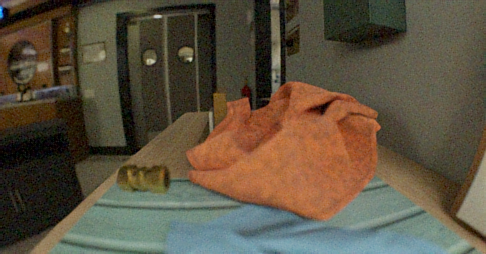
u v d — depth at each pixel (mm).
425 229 112
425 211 132
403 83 266
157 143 355
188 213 158
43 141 1215
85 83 2318
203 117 608
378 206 152
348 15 283
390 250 77
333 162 205
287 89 343
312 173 192
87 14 2101
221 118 255
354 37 332
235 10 2344
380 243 82
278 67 6881
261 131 277
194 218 152
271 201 151
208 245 90
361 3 244
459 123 172
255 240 99
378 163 244
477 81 143
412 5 219
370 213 145
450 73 179
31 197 879
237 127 261
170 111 2604
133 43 2336
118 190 186
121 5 2148
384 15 233
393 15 234
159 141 367
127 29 2291
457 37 160
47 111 1843
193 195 187
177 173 236
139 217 147
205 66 2517
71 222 127
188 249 88
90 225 127
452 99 180
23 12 1710
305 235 105
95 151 2541
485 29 122
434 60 201
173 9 2249
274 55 7897
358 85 391
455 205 115
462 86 164
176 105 2591
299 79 757
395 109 288
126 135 2545
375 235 91
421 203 146
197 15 2354
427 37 206
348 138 243
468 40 146
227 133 231
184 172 239
